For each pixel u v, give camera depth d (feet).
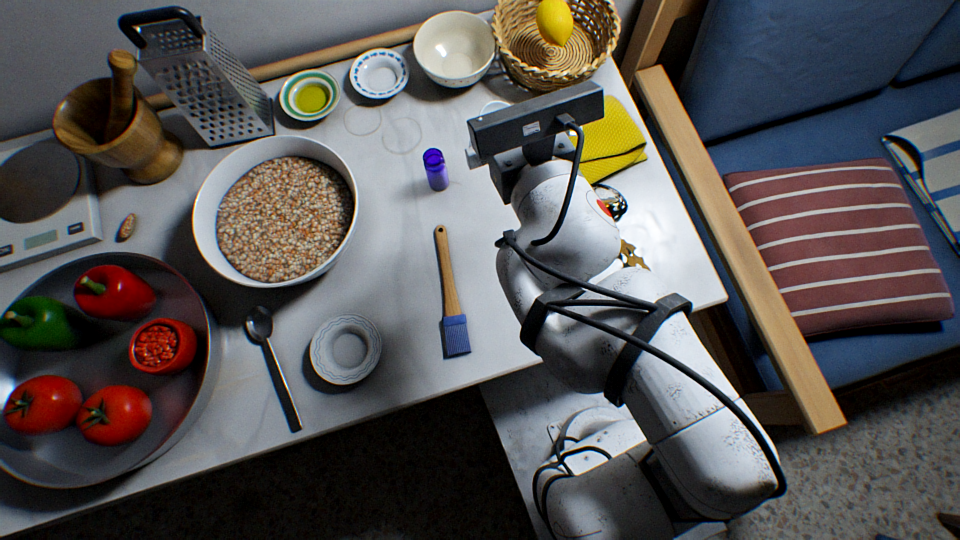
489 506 4.592
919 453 4.673
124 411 2.143
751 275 3.215
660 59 4.135
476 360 2.395
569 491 1.443
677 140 3.521
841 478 4.619
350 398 2.350
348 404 2.342
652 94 3.638
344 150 2.752
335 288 2.514
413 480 4.668
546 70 2.593
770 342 3.091
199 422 2.328
